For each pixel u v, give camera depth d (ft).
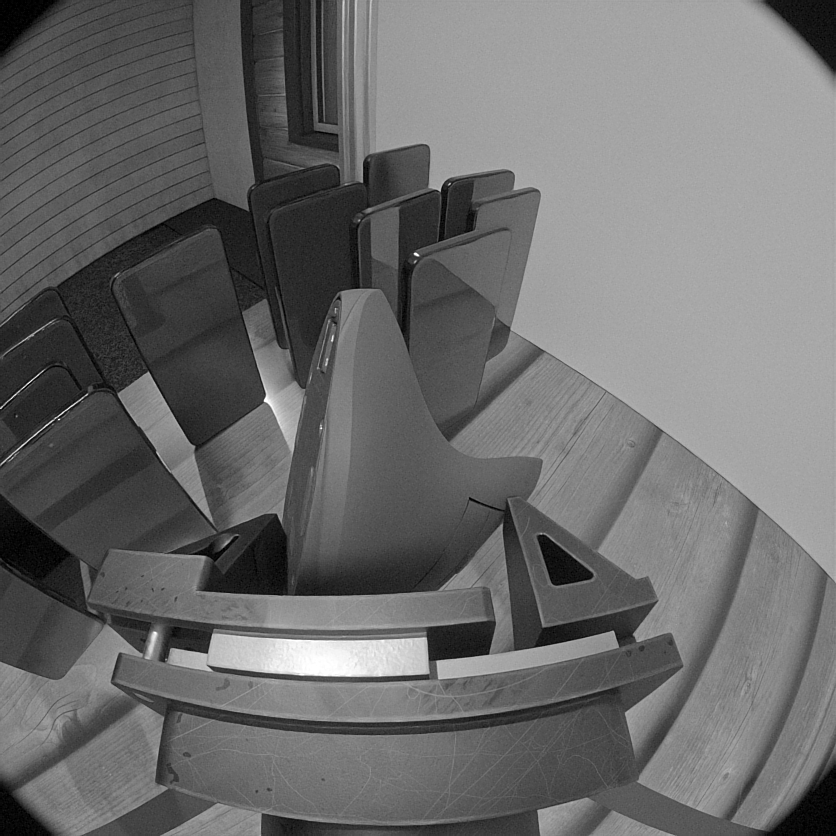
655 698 0.666
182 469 1.006
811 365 0.652
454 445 1.091
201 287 0.786
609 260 0.974
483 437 1.110
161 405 1.138
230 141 6.426
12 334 0.580
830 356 0.593
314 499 0.292
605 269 1.000
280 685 0.181
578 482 1.030
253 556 0.329
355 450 0.291
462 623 0.210
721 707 0.612
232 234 6.949
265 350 1.292
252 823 0.481
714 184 0.632
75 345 0.600
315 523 0.296
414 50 0.896
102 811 0.376
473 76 0.861
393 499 0.313
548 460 1.070
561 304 1.178
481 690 0.175
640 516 0.966
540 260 1.137
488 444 1.096
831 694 0.494
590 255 1.007
